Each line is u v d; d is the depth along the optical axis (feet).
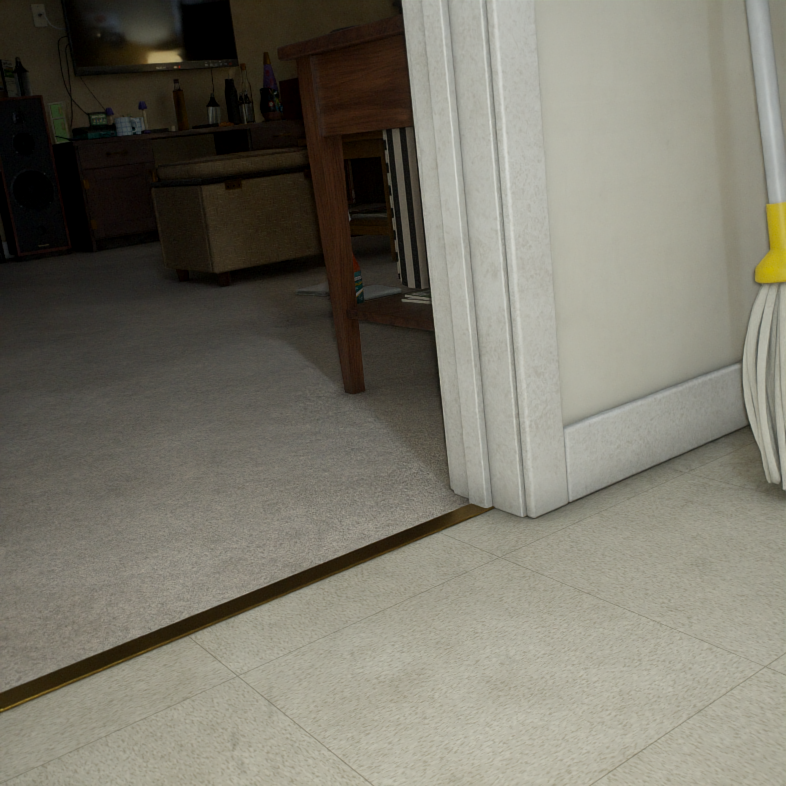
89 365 7.197
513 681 2.553
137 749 2.443
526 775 2.183
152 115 18.358
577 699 2.444
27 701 2.718
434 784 2.188
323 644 2.848
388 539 3.506
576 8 3.379
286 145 18.261
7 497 4.461
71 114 17.473
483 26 3.148
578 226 3.539
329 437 4.812
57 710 2.660
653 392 3.932
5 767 2.430
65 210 17.102
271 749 2.382
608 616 2.824
